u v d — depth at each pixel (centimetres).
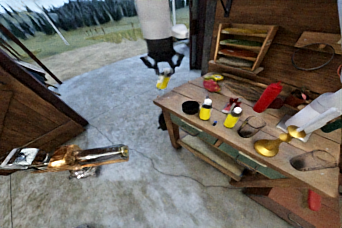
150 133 146.2
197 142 100.9
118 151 88.2
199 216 79.9
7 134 89.8
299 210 49.4
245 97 59.7
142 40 685.4
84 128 151.9
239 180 79.6
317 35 35.8
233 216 77.6
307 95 48.5
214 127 48.2
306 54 43.1
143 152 127.7
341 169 64.3
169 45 29.0
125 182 103.8
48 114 107.8
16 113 87.3
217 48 59.2
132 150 130.1
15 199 90.9
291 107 51.6
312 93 51.6
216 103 58.8
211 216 79.1
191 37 201.4
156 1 18.6
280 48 48.1
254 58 51.5
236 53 53.8
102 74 299.7
